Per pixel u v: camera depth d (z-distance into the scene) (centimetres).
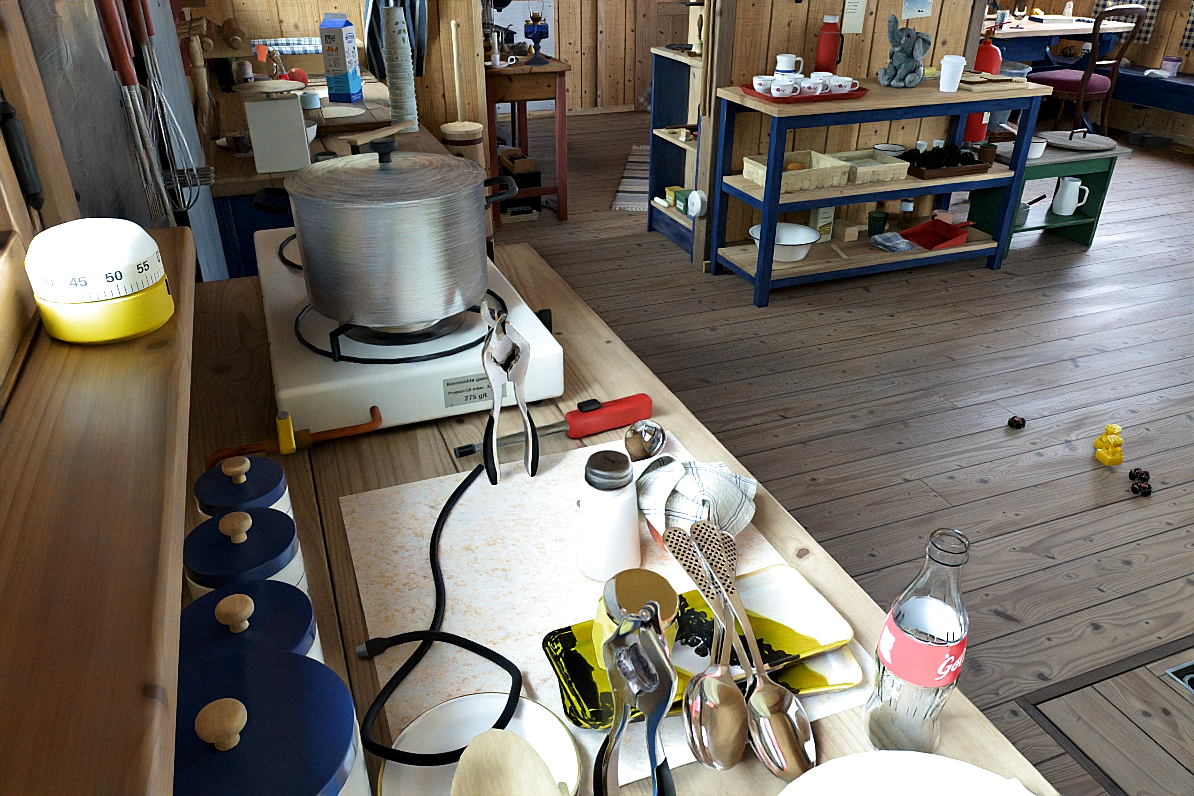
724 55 341.2
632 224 444.5
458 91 380.9
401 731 57.9
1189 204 476.7
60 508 37.1
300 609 54.3
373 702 61.7
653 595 59.8
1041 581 206.1
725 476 75.6
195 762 39.2
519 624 69.6
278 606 54.6
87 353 50.2
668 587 60.5
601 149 587.3
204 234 161.8
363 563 76.1
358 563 76.1
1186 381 295.0
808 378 296.6
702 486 71.2
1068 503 233.6
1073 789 157.0
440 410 94.9
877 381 294.7
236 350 113.7
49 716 27.4
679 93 406.2
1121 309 349.1
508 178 99.5
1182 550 216.3
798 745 58.2
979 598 201.0
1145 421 271.6
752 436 263.5
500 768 29.1
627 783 56.9
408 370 91.9
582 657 63.4
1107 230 437.0
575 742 57.1
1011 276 380.9
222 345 115.0
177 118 149.8
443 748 58.5
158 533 35.6
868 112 327.4
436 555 76.0
